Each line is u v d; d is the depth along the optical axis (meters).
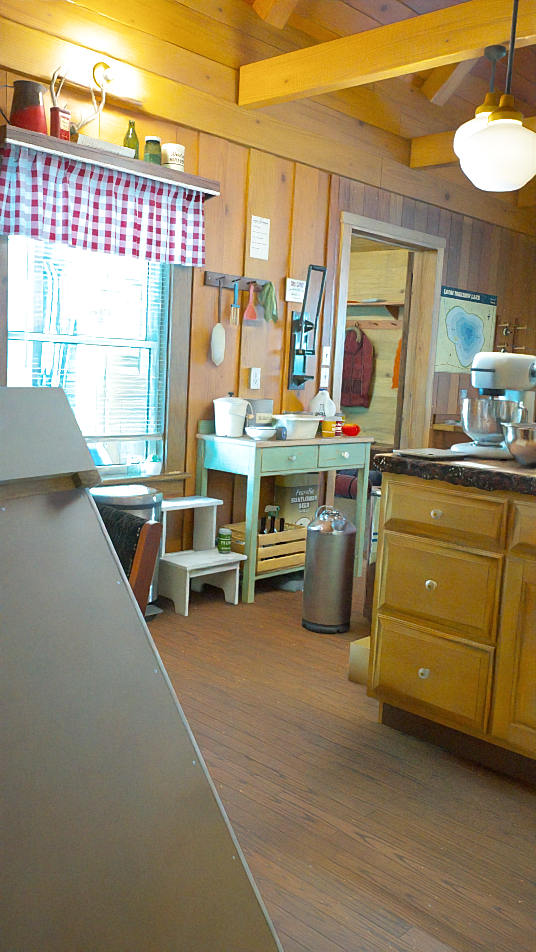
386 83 5.182
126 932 0.865
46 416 1.091
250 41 4.341
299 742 2.715
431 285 5.843
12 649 0.906
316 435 4.716
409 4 4.823
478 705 2.521
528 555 2.400
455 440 5.995
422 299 5.900
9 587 0.939
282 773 2.503
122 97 3.762
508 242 6.509
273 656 3.500
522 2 3.238
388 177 5.271
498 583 2.457
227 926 0.975
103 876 0.872
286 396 4.900
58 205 3.594
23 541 0.985
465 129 3.345
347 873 2.028
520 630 2.415
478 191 6.102
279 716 2.907
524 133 2.619
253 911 1.017
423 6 4.887
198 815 1.014
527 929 1.860
